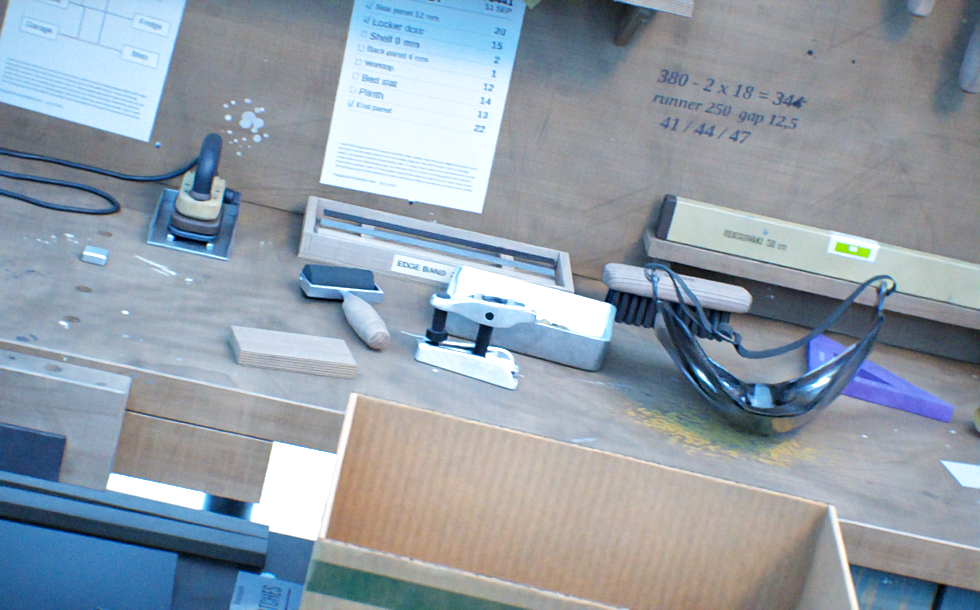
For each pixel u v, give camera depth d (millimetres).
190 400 2775
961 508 2952
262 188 3363
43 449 2704
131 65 3306
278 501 3925
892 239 3403
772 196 3380
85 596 3112
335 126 3338
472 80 3321
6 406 2696
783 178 3372
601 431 2910
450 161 3356
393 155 3352
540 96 3330
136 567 3215
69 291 2924
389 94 3325
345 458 1592
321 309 3064
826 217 3391
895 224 3396
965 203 3388
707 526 1599
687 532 1600
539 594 1380
